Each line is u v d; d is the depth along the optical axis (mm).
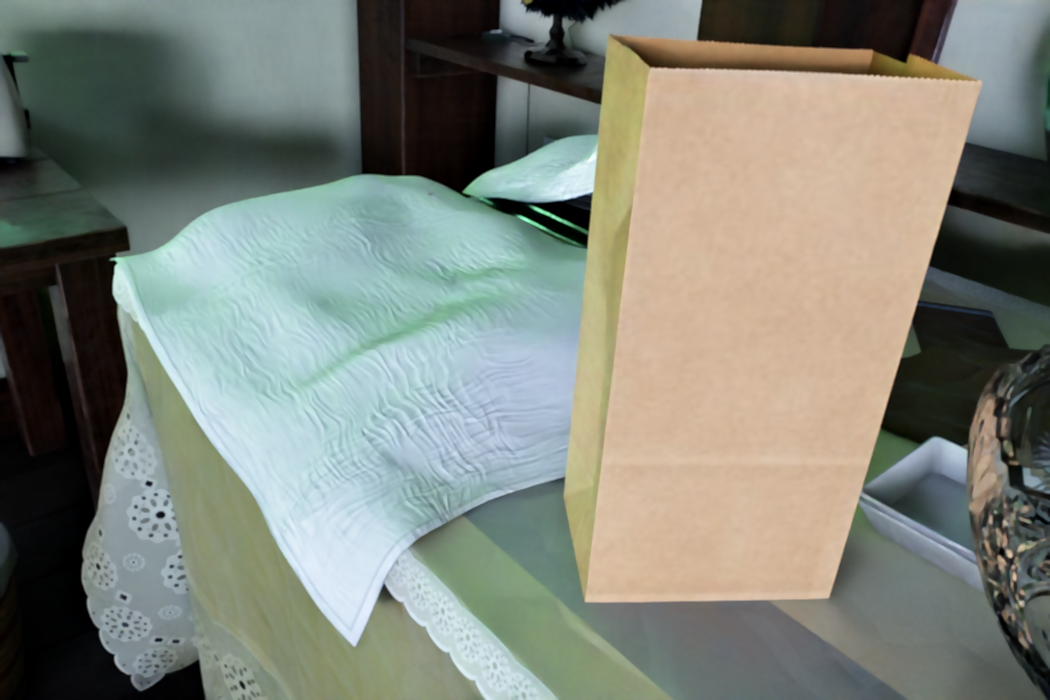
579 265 852
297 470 638
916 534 566
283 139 2065
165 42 1816
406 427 648
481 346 703
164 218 1954
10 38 1638
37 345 1762
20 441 1889
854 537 601
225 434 700
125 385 1247
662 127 405
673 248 433
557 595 535
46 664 1367
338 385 693
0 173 1313
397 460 626
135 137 1849
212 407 723
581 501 575
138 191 1895
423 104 2043
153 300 864
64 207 1198
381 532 574
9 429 1894
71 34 1700
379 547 569
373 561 569
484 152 2214
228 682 995
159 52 1816
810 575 535
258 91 1983
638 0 1757
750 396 475
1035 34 1226
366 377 695
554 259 875
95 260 1154
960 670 500
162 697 1324
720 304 450
